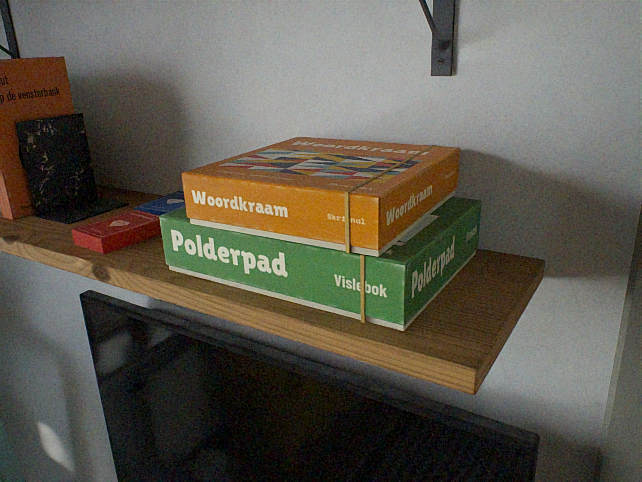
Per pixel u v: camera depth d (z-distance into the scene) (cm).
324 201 43.6
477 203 55.8
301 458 74.2
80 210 78.0
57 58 77.6
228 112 73.2
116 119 85.5
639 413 53.3
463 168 58.5
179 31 73.3
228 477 84.9
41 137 75.2
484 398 66.0
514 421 64.8
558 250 55.9
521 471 56.4
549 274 57.2
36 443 141.4
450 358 40.3
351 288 45.3
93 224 66.6
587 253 54.5
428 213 51.9
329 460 71.4
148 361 86.5
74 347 115.2
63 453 134.6
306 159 54.0
